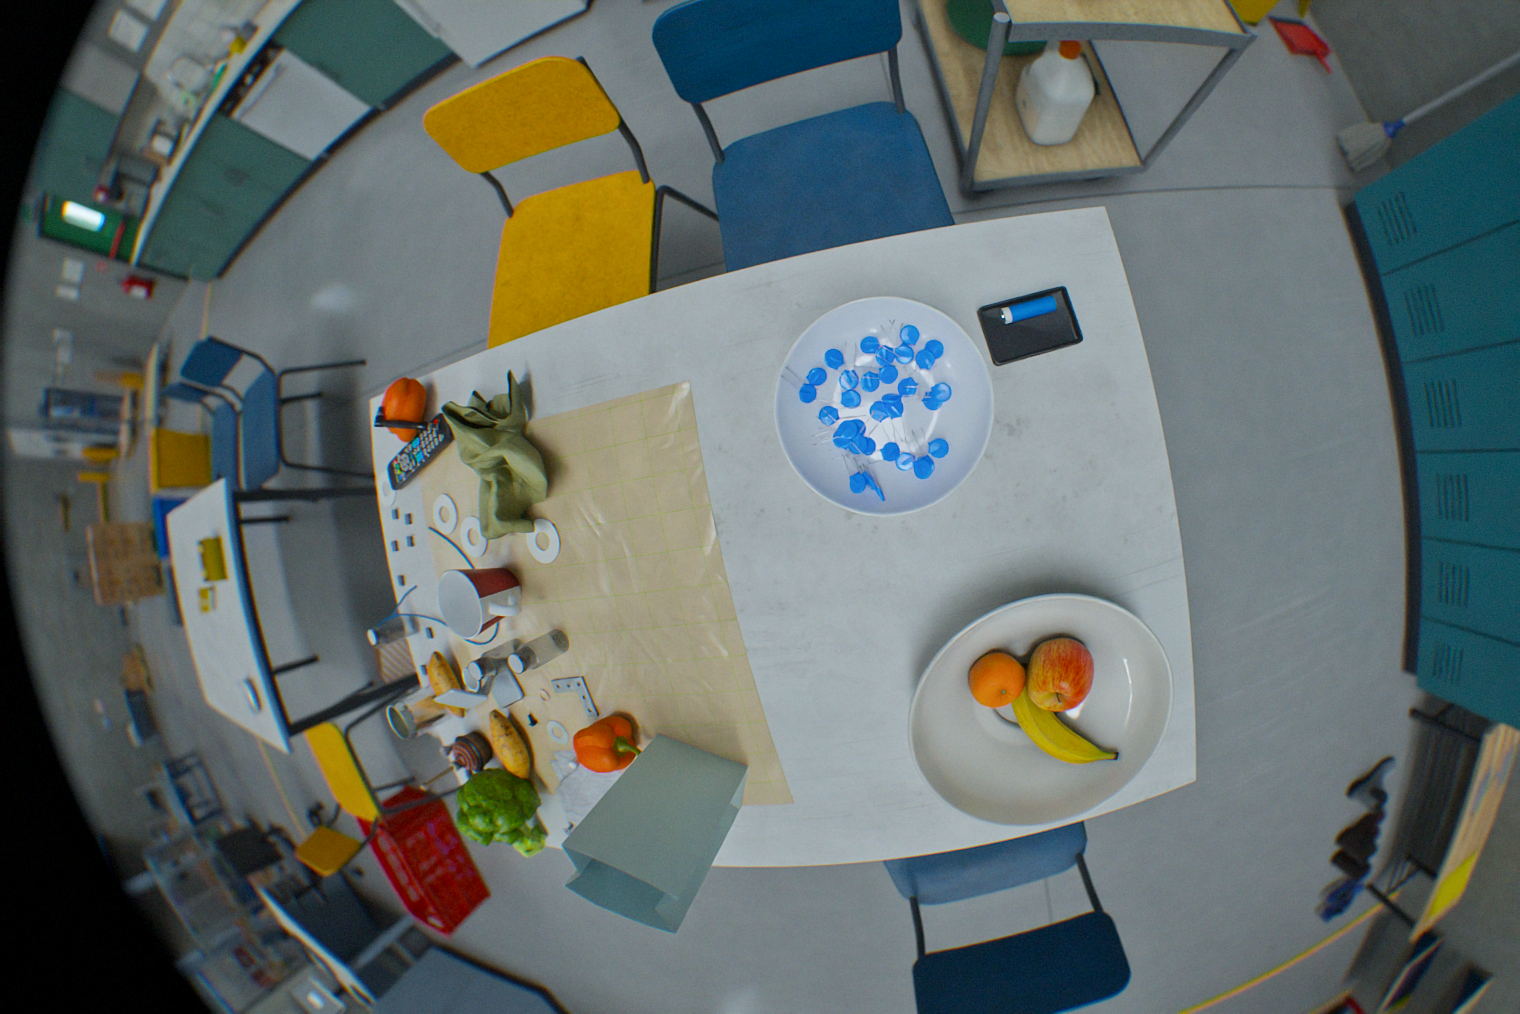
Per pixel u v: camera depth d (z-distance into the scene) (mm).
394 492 577
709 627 573
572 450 585
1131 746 501
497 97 598
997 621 528
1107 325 597
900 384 579
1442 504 1112
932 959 657
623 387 590
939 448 562
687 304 597
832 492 548
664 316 596
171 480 916
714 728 565
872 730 567
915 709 483
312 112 1046
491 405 580
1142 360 594
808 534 581
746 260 885
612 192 894
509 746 517
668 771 494
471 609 519
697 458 585
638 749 522
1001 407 590
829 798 561
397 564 573
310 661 1199
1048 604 521
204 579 490
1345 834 1209
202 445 1238
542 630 570
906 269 599
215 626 542
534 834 517
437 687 515
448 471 582
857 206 891
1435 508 1144
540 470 523
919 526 582
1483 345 887
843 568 579
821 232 888
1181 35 657
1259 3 1267
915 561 580
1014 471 586
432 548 575
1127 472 587
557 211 893
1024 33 656
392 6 904
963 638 517
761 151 898
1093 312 597
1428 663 1126
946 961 647
